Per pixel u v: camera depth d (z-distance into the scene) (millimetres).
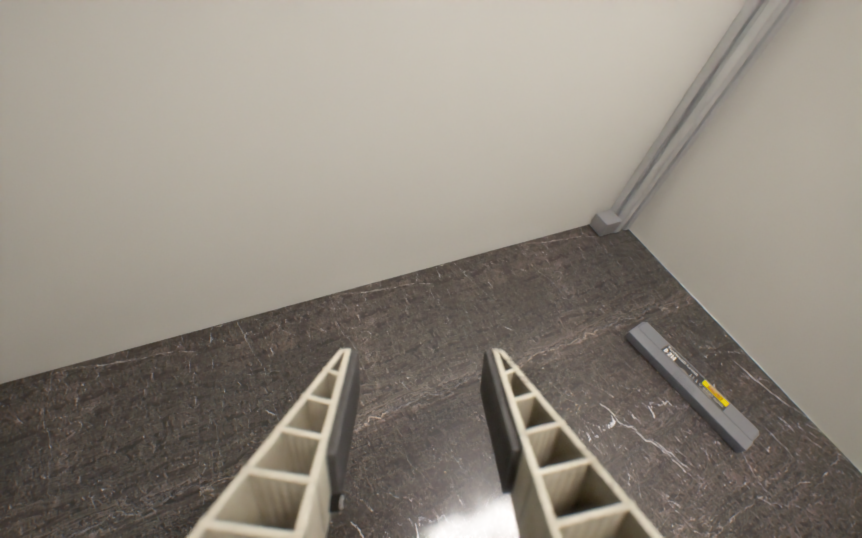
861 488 474
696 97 528
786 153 473
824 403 505
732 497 453
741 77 493
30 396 447
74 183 307
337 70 319
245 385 480
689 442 490
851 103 407
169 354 495
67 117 270
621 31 404
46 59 241
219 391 472
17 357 429
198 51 270
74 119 273
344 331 542
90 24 237
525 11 344
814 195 458
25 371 452
